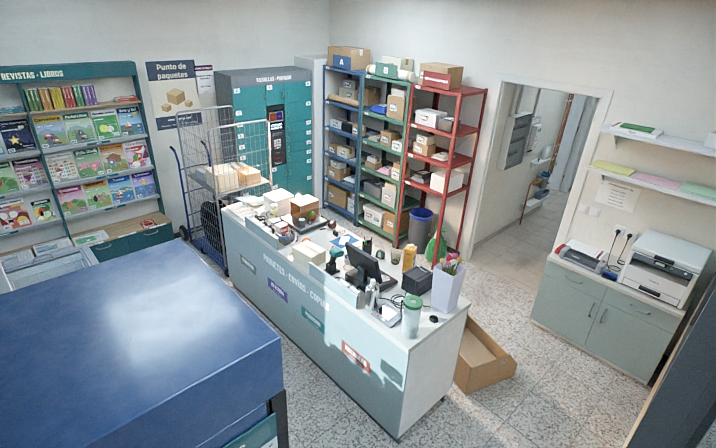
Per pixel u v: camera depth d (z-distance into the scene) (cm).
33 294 103.3
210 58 450.0
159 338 92.0
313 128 532.9
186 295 105.6
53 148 370.8
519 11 360.0
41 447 69.0
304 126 522.0
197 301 103.7
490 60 392.2
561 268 349.6
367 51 480.5
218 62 457.6
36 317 96.1
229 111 456.4
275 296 347.4
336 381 311.0
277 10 482.6
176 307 101.4
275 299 349.2
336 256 291.1
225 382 87.3
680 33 286.0
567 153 658.8
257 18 469.6
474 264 478.7
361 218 542.5
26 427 72.0
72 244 401.3
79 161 394.0
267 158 501.3
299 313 323.5
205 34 437.3
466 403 309.2
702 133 293.0
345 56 468.0
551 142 558.4
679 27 285.5
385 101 505.4
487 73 398.2
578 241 378.8
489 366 310.8
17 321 94.7
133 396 78.5
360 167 505.4
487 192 479.1
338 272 297.7
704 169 298.0
